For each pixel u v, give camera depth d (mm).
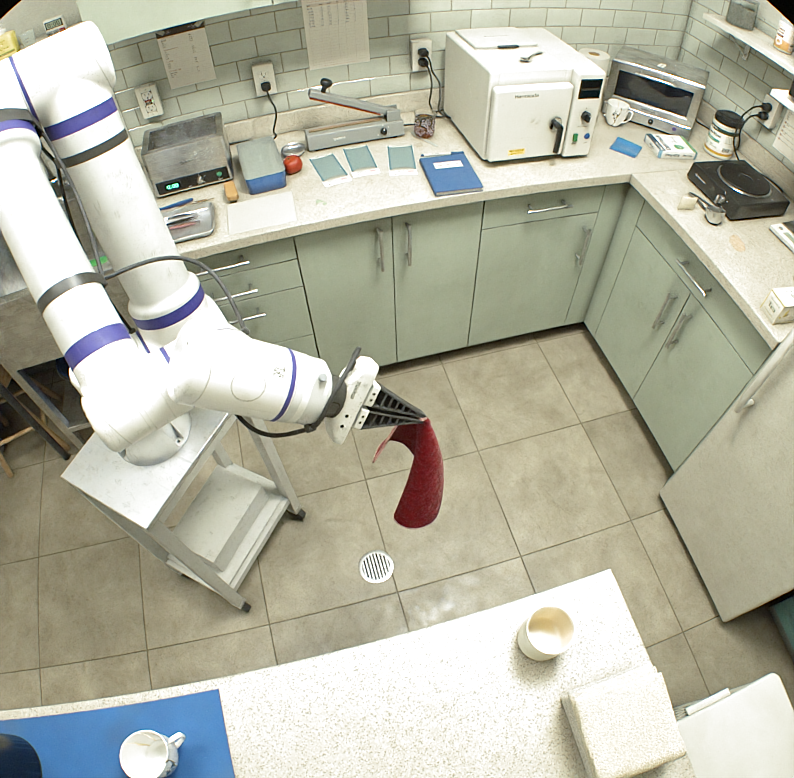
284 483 1743
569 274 2078
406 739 811
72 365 687
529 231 1836
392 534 1959
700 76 1660
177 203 1614
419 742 808
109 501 1157
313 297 1838
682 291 1643
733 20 1403
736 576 1563
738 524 1518
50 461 2168
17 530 1988
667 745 687
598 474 2059
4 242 1718
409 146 1756
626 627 894
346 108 1834
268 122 1799
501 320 2213
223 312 1778
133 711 831
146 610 1815
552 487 2037
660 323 1785
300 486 2077
